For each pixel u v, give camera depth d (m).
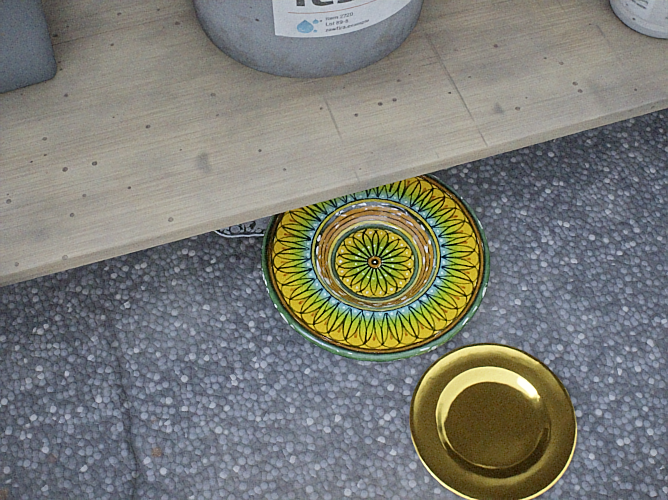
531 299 0.888
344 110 0.693
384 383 0.835
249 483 0.778
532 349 0.855
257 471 0.785
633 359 0.848
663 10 0.710
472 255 0.880
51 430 0.805
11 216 0.634
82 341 0.859
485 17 0.754
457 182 0.973
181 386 0.833
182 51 0.730
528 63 0.723
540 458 0.779
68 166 0.661
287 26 0.654
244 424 0.811
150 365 0.845
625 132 1.015
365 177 0.656
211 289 0.894
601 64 0.723
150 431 0.806
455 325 0.833
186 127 0.683
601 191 0.966
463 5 0.763
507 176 0.978
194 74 0.715
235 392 0.829
